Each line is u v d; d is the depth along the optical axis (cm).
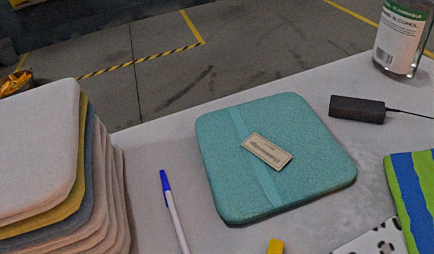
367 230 23.5
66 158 17.9
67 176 16.8
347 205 25.8
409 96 37.2
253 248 23.5
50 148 18.6
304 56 206.7
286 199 25.6
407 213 22.4
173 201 28.1
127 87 197.2
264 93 41.1
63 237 18.3
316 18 260.3
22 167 17.3
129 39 265.6
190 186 29.4
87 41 275.2
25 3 242.5
